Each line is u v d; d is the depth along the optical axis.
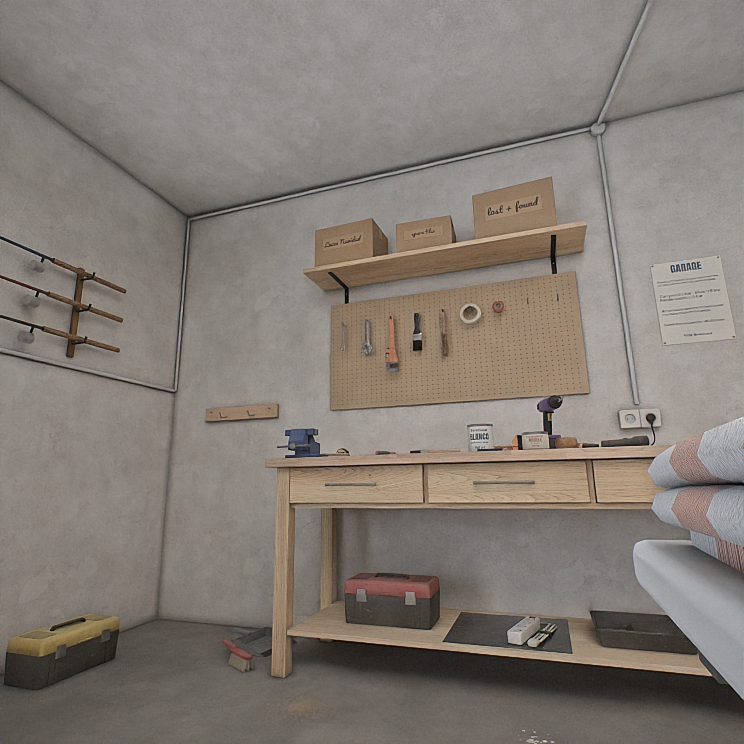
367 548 2.606
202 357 3.247
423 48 2.196
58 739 1.553
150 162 2.943
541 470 1.858
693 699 1.761
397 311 2.829
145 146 2.803
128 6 1.982
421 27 2.094
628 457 1.736
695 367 2.276
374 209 3.047
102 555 2.622
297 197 3.269
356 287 2.970
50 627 2.155
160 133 2.702
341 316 2.945
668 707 1.703
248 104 2.505
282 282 3.161
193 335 3.312
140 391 2.977
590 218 2.587
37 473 2.327
